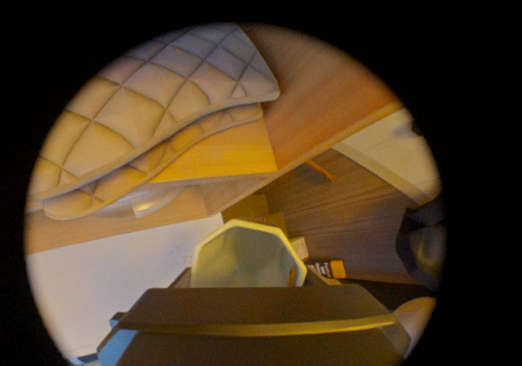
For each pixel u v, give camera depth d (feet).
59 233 1.096
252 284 0.594
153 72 0.321
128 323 0.181
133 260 1.338
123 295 1.284
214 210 1.367
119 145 0.293
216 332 0.175
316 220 4.471
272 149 0.677
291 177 4.890
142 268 1.358
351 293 0.220
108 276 1.255
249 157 0.630
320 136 0.491
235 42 0.435
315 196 4.339
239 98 0.435
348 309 0.190
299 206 4.863
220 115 0.508
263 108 0.664
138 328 0.178
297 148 0.574
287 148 0.611
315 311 0.192
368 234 3.392
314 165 3.871
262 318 0.186
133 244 1.348
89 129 0.264
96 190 0.364
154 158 0.424
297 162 0.621
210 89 0.378
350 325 0.172
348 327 0.171
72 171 0.261
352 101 0.386
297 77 0.497
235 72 0.416
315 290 0.233
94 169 0.284
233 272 0.642
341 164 3.573
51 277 1.090
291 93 0.535
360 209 3.437
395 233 2.936
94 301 1.198
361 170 3.241
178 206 1.454
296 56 0.474
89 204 0.368
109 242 1.280
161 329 0.178
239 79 0.416
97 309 1.200
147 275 1.368
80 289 1.168
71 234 1.129
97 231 1.202
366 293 0.217
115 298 1.259
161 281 1.405
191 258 1.518
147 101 0.309
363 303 0.198
